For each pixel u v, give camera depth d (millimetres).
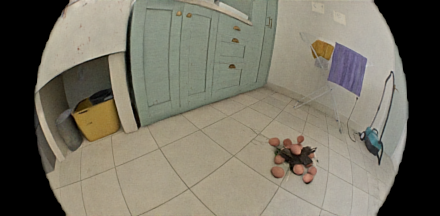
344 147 659
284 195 399
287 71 1631
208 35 759
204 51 803
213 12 672
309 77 1402
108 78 729
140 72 537
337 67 733
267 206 360
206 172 510
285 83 1717
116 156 453
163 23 500
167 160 533
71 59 168
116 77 462
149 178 416
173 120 849
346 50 576
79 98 511
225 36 863
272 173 496
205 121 888
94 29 216
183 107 947
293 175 498
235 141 727
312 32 1108
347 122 1038
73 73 378
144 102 626
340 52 646
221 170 529
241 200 393
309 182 414
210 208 352
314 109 1390
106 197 233
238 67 1161
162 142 637
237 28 879
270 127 899
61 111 262
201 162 559
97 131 478
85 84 537
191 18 594
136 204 283
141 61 514
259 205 368
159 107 721
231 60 1043
